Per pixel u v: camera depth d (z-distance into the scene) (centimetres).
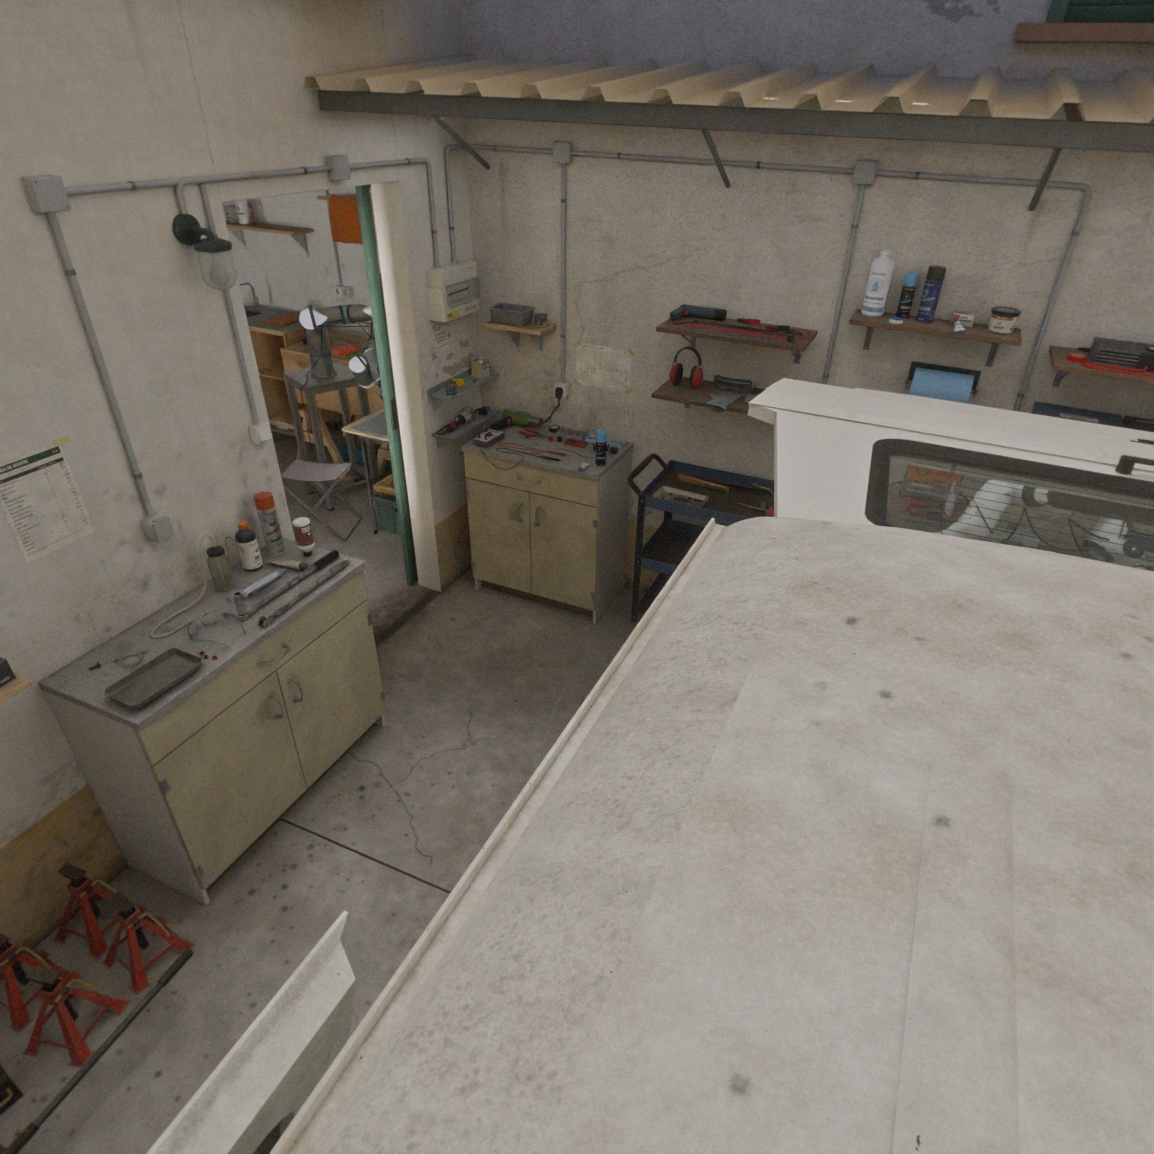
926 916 47.2
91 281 209.9
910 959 45.5
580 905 52.3
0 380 195.3
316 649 275.3
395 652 376.8
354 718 307.7
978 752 59.9
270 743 264.9
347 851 278.2
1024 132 192.7
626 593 427.9
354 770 311.1
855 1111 38.7
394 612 405.4
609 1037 43.5
